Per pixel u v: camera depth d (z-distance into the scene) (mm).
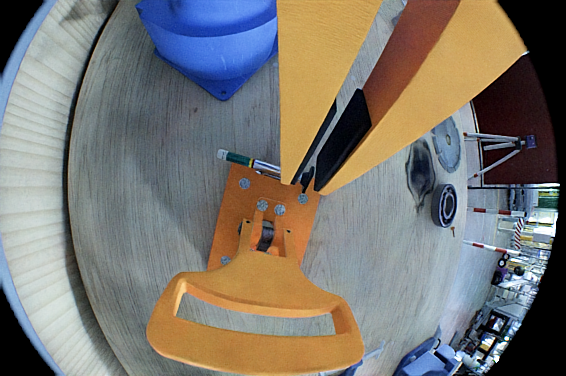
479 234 1541
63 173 160
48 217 125
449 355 179
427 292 239
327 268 205
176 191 182
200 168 186
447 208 237
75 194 158
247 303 92
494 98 844
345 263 209
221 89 184
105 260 164
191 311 180
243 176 170
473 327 1850
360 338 80
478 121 1135
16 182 71
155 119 178
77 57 140
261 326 192
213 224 187
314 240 203
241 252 123
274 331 194
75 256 167
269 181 174
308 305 98
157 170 179
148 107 177
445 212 237
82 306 146
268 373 57
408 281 228
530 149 500
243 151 193
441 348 219
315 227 203
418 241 230
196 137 186
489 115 967
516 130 648
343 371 211
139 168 175
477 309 1762
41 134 110
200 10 102
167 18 108
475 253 1532
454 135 251
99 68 162
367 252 214
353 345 75
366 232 213
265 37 142
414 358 219
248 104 194
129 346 159
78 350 91
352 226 210
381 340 222
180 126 183
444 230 243
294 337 78
